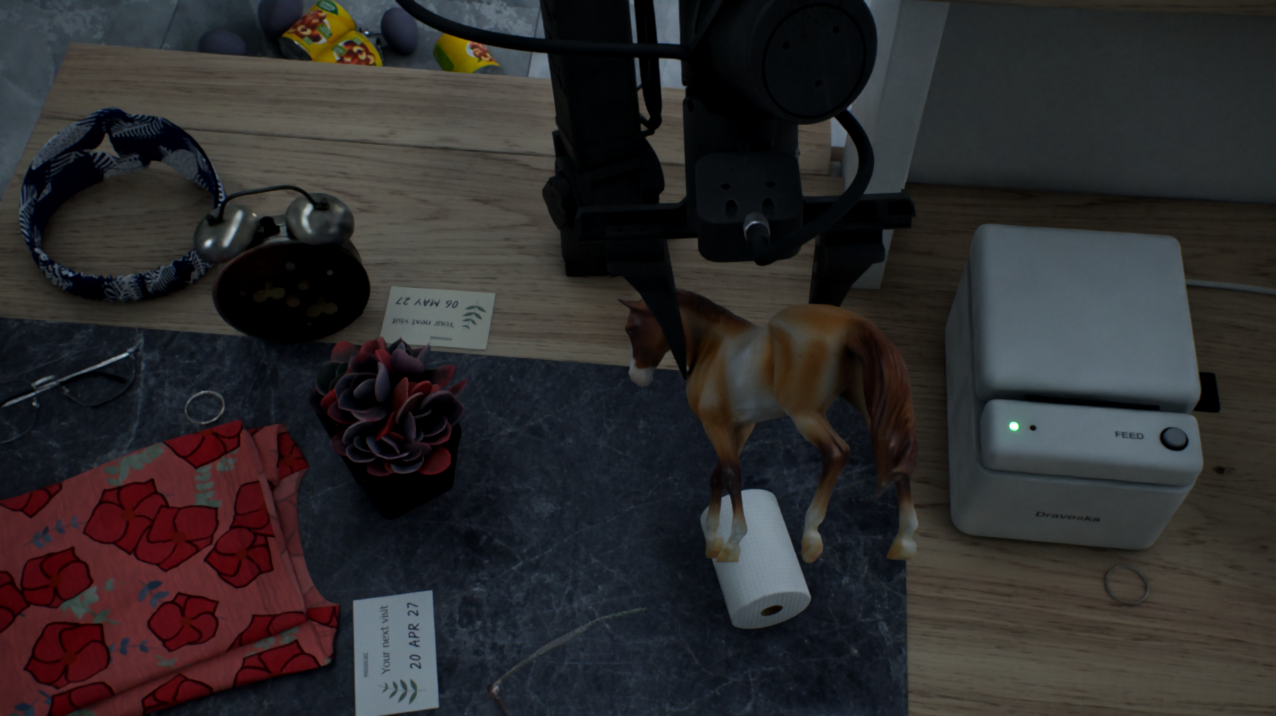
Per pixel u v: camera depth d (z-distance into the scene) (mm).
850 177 1146
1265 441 1060
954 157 1175
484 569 1003
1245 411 1074
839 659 965
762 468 1047
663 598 990
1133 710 947
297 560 1006
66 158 1162
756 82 605
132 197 1193
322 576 1000
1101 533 986
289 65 1277
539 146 1224
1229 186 1175
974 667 963
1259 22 1031
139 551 1002
